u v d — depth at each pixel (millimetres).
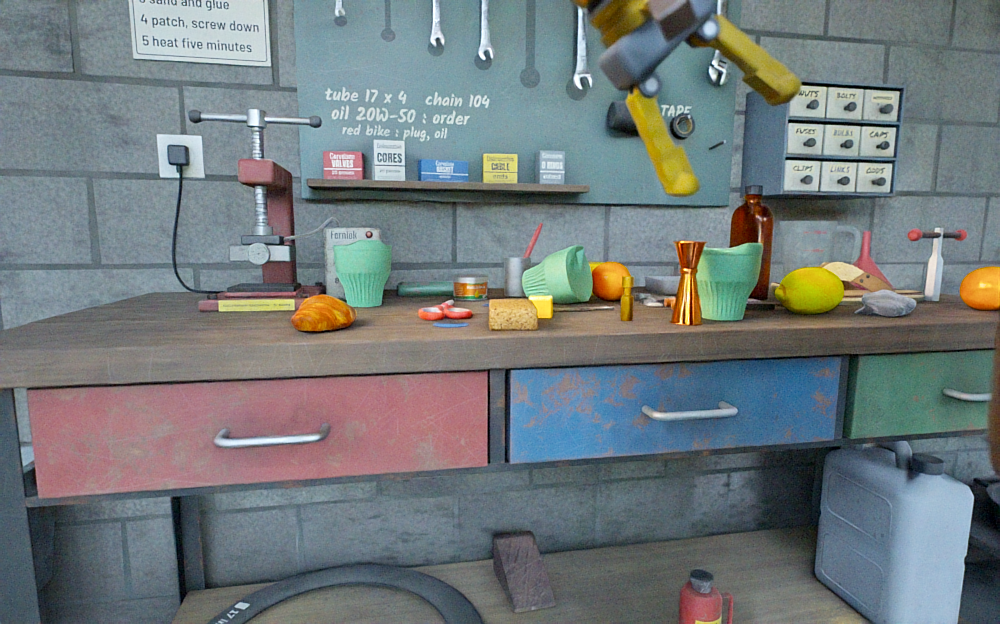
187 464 659
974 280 940
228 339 662
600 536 1483
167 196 1174
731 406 760
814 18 1396
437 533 1394
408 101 1222
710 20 464
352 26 1180
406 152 1236
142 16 1117
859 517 1164
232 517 1293
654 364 758
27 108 1106
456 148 1256
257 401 665
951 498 1063
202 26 1140
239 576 1315
